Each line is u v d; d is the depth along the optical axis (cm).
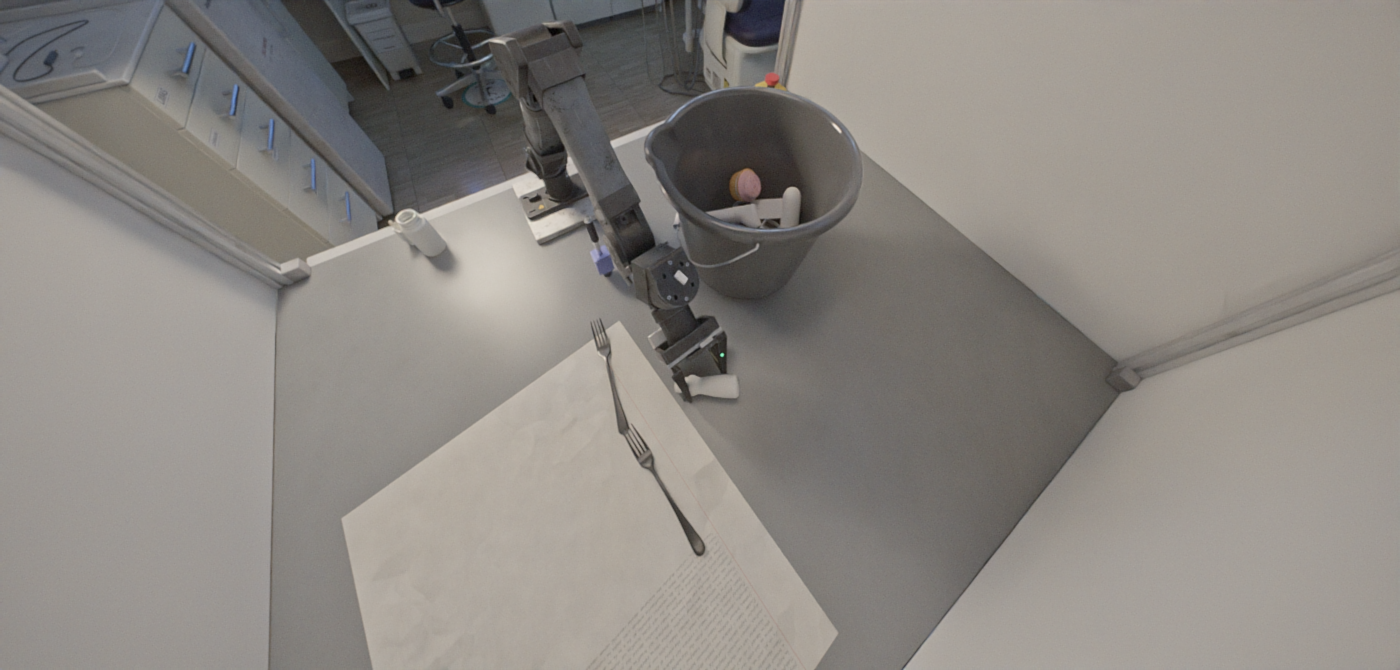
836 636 44.6
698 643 43.9
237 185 97.5
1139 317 59.7
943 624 44.8
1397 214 38.1
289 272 67.0
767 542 49.4
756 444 55.9
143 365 43.6
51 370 36.4
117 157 83.0
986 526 51.1
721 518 50.7
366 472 52.5
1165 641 26.5
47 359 36.5
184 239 55.5
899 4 71.4
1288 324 45.4
